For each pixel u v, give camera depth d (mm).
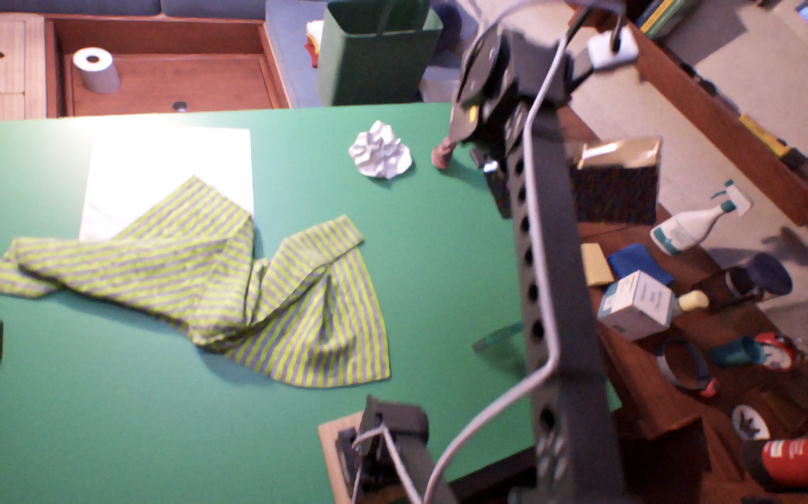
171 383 676
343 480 666
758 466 852
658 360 1089
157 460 624
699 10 1181
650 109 1350
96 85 1416
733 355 1086
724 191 1116
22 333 654
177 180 846
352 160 993
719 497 926
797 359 1070
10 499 562
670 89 1145
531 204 277
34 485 574
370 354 781
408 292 868
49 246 701
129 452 619
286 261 794
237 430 669
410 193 993
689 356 1131
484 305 902
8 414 603
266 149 942
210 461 641
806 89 1073
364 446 571
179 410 661
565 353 245
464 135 443
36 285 684
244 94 1617
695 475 1060
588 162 501
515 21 1560
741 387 1129
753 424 1070
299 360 736
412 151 1059
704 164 1288
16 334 651
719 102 1176
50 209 754
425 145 1081
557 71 346
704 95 1088
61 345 660
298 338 752
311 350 732
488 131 446
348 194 944
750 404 1110
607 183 509
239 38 1651
